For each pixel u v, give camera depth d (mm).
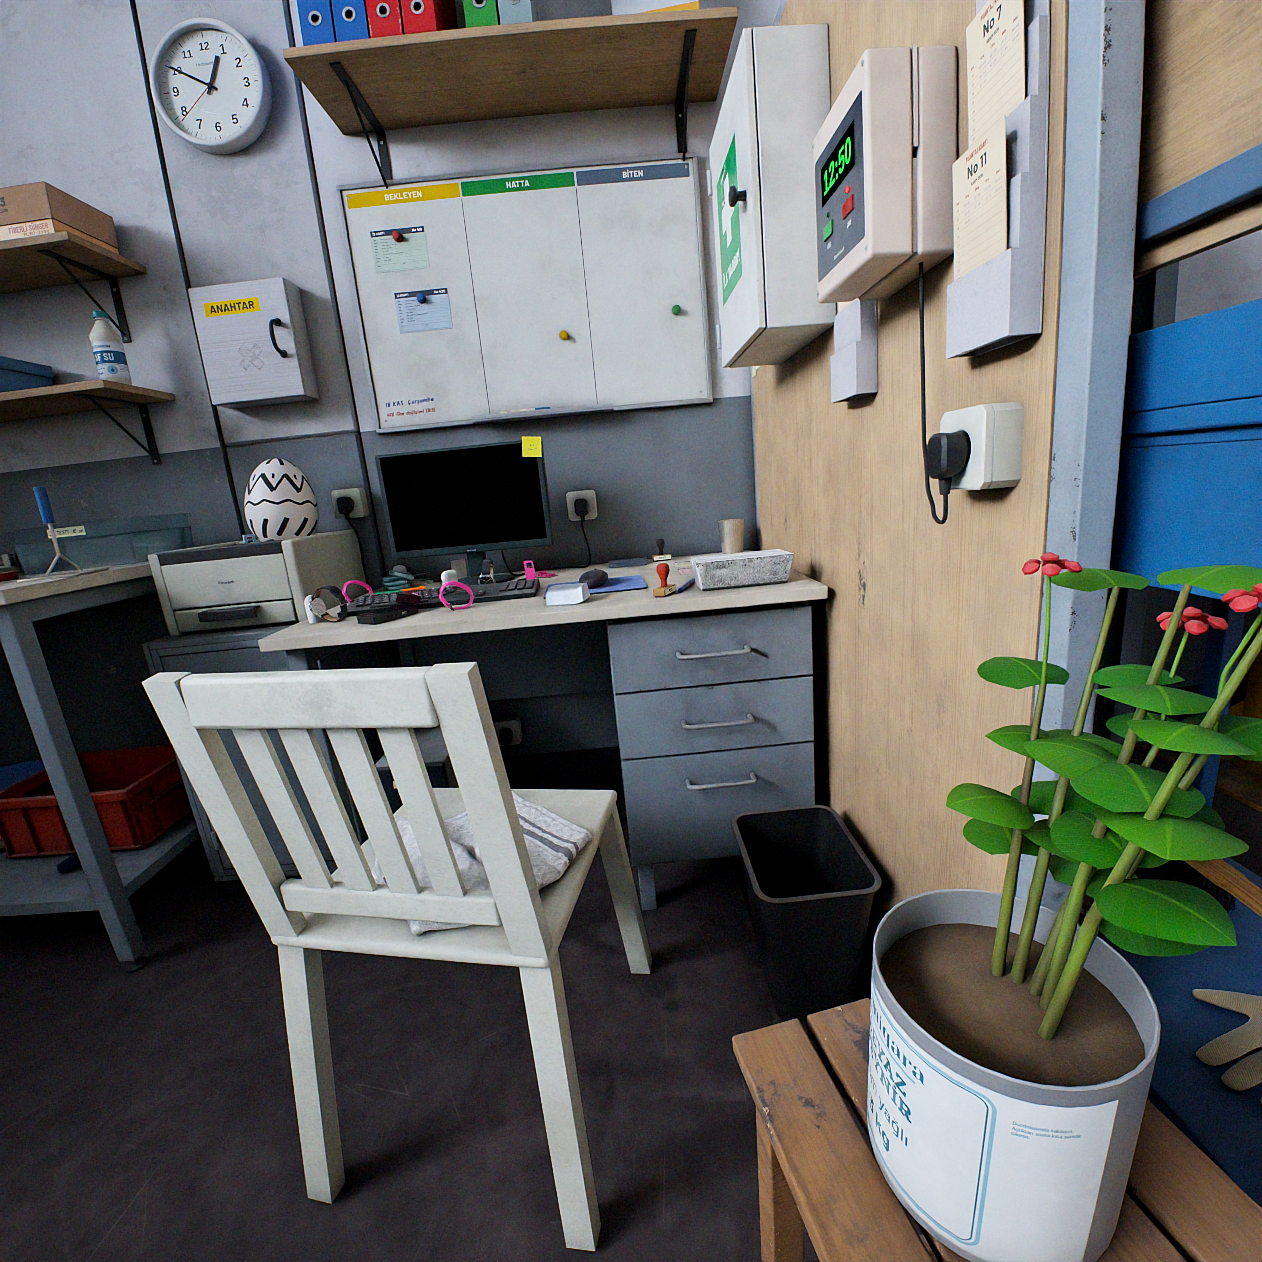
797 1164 432
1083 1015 380
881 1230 385
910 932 470
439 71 1305
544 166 1517
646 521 1768
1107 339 483
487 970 1230
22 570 1567
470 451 1517
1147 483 527
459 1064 1022
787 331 1043
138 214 1521
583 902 1415
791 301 998
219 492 1702
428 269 1570
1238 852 277
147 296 1570
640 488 1745
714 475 1743
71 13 1400
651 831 1282
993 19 513
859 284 738
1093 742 382
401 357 1620
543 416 1656
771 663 1200
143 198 1512
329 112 1401
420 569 1778
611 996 1140
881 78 601
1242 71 389
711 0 1455
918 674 845
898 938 466
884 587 931
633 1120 903
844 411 1020
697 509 1765
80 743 1871
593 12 1453
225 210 1529
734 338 1197
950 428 631
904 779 921
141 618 1782
